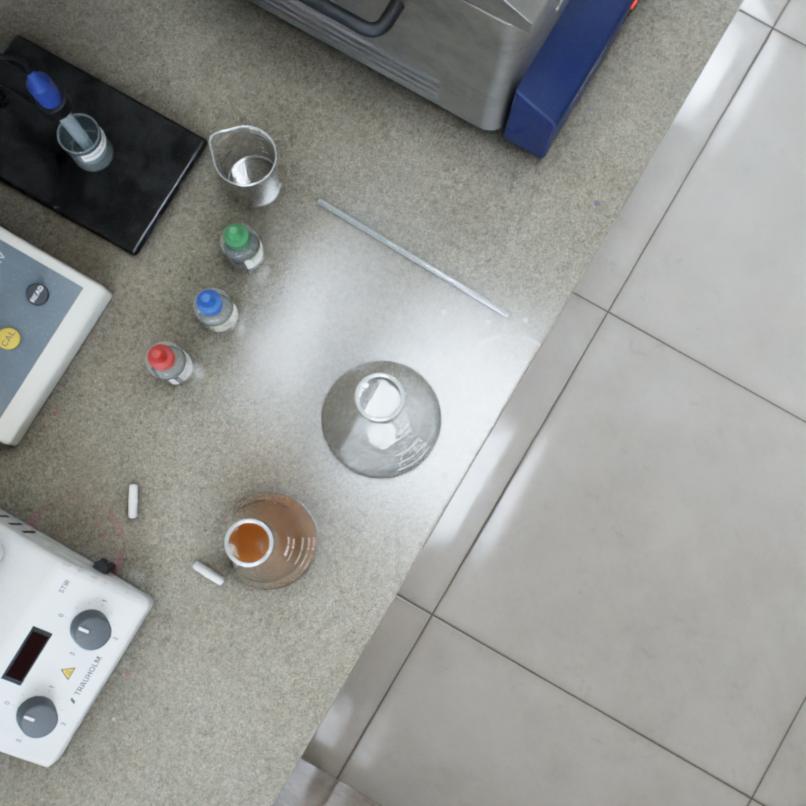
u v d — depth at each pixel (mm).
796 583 1856
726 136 1941
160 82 1006
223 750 941
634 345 1897
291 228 992
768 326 1904
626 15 956
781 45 1960
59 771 938
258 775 939
